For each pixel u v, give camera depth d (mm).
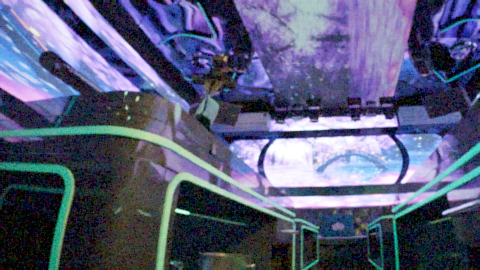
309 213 3881
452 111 3586
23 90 1687
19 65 1637
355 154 4467
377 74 3976
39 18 1760
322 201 4108
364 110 4890
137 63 3150
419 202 760
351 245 3009
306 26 3074
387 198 4034
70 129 343
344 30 3134
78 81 2240
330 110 4954
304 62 3720
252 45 3300
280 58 3633
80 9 2193
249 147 4710
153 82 3487
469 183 449
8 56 1532
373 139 4577
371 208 3833
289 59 3655
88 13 2303
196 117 841
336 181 4257
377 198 4050
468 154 444
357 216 3782
